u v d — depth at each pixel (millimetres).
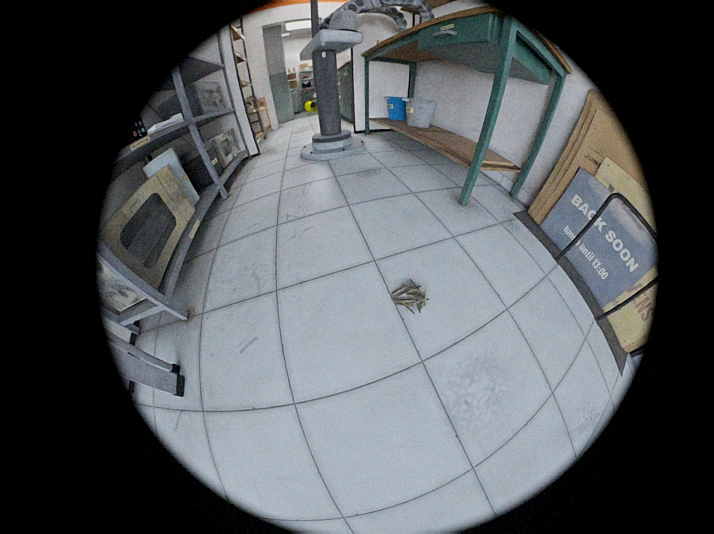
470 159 651
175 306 327
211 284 462
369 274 506
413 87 1210
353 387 325
